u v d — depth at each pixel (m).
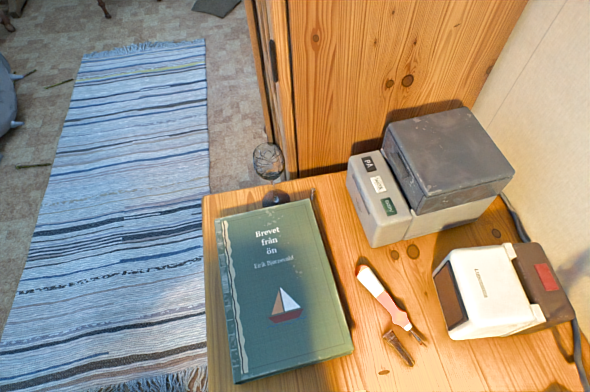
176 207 1.404
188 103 1.732
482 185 0.409
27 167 1.546
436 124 0.448
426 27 0.427
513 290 0.369
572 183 0.419
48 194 1.457
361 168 0.479
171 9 2.220
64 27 2.138
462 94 0.541
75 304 1.201
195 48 1.978
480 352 0.417
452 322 0.401
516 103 0.487
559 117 0.421
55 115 1.722
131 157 1.553
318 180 0.561
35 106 1.760
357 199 0.498
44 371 1.091
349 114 0.532
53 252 1.310
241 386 0.405
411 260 0.483
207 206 0.541
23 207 1.432
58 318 1.177
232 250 0.465
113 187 1.466
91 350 1.119
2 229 1.378
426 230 0.485
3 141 1.635
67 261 1.289
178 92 1.779
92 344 1.129
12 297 1.228
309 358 0.390
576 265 0.435
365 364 0.414
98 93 1.793
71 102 1.762
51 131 1.663
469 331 0.376
